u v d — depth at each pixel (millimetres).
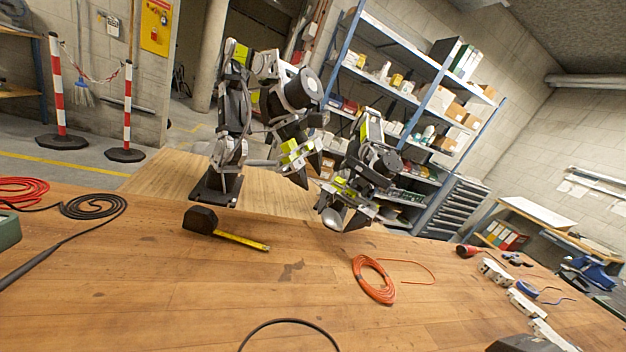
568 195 2497
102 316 229
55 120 1927
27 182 338
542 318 546
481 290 581
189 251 341
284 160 397
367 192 523
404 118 2430
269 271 366
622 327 719
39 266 248
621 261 1997
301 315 317
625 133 2233
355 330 328
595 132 2423
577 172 2473
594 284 1186
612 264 2088
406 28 1965
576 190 2446
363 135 654
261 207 627
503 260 857
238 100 578
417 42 1887
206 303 281
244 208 590
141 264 294
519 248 2782
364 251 532
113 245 303
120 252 298
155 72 1947
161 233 351
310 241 485
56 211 316
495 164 3271
